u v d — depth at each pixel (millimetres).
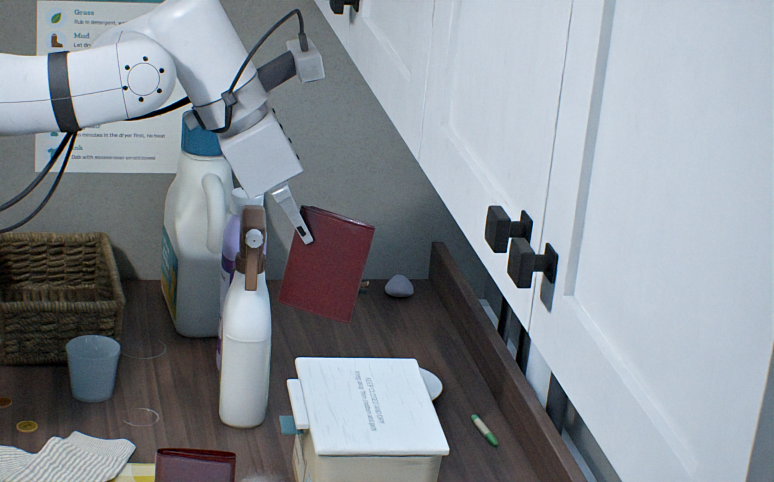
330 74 2236
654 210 939
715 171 855
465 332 2182
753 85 810
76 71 1510
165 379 2018
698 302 877
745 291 801
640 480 937
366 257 1698
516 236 1146
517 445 1940
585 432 1985
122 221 2259
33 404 1928
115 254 2276
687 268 892
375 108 2269
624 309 986
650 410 933
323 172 2292
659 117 931
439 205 2349
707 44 865
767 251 777
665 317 922
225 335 1884
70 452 1801
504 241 1135
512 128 1212
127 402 1954
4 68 1525
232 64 1607
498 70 1248
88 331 2016
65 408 1926
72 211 2238
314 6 2193
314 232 1699
